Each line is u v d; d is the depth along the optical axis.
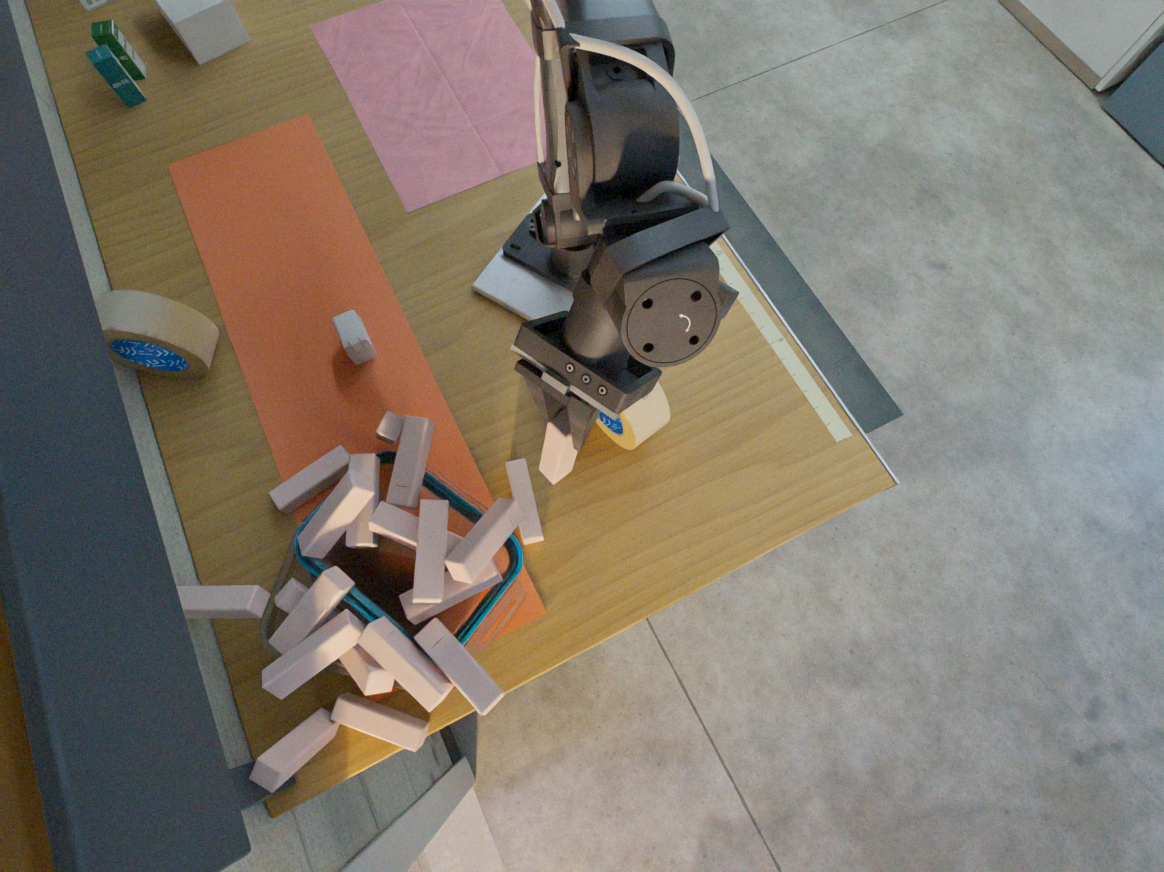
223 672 0.640
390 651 0.542
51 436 0.115
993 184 1.957
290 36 0.947
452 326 0.778
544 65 0.534
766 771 1.398
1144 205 1.932
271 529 0.691
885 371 1.736
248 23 0.956
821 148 2.004
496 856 1.339
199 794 0.108
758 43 2.161
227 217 0.831
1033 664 1.477
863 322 1.788
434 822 1.004
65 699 0.090
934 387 1.720
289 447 0.721
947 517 1.596
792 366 0.760
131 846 0.089
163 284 0.798
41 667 0.089
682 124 2.031
